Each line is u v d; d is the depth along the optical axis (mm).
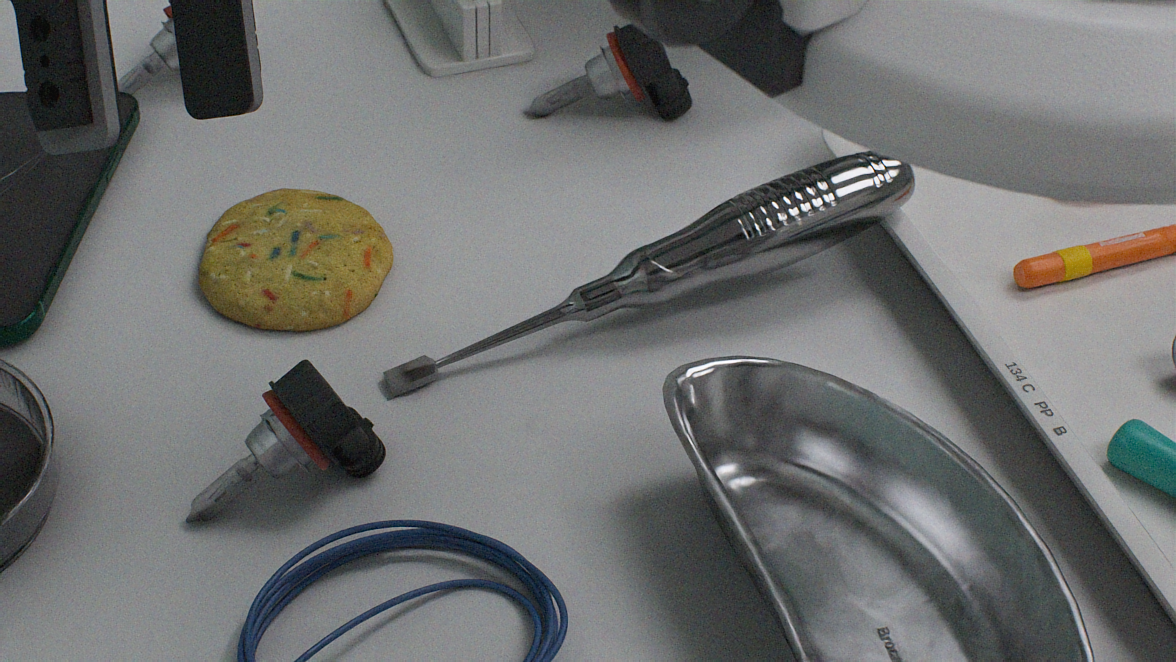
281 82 721
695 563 525
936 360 598
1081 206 662
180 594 510
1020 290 621
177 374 584
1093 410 574
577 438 565
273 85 720
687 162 683
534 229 648
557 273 629
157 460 553
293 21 759
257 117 701
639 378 588
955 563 515
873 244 646
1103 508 514
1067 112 289
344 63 733
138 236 641
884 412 526
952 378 591
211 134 692
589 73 692
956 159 300
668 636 504
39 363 586
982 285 623
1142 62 290
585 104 712
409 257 634
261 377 584
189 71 486
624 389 583
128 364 587
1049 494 549
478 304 615
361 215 635
